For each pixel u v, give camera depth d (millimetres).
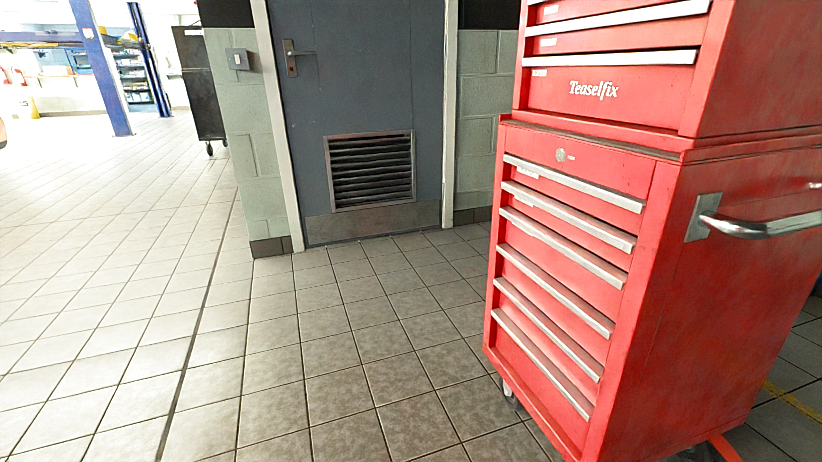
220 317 1574
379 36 1833
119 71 11976
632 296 571
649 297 558
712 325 649
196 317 1577
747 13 423
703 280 585
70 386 1243
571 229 705
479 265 1933
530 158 757
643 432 722
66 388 1235
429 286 1762
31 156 4809
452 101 2068
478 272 1868
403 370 1276
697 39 471
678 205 498
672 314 594
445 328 1475
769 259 626
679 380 688
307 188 2007
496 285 969
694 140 476
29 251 2207
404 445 1023
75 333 1497
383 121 2001
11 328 1536
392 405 1145
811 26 464
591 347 703
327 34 1757
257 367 1304
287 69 1754
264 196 1948
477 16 1947
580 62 625
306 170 1969
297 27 1706
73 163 4374
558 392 824
